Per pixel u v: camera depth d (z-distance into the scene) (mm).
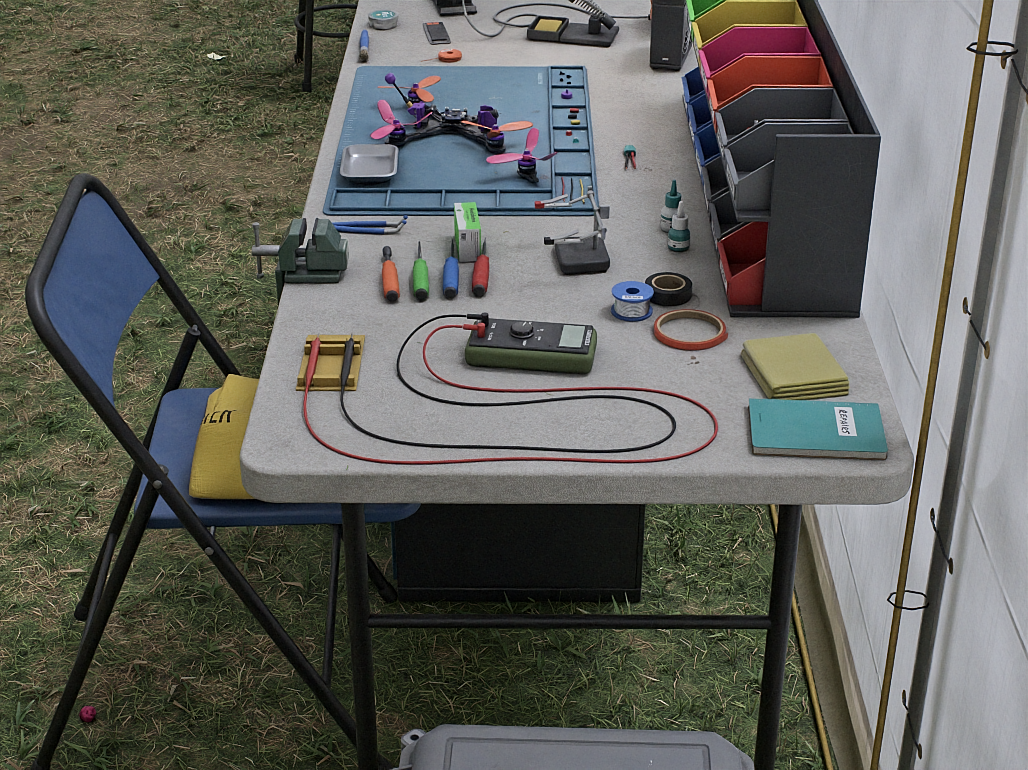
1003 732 1749
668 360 2061
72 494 3104
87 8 5474
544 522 2746
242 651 2724
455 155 2593
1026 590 1671
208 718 2588
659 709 2606
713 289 2221
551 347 2024
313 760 2510
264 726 2573
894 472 1855
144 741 2545
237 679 2665
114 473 3144
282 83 4877
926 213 2075
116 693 2616
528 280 2243
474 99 2792
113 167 4380
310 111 4666
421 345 2093
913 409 2147
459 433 1919
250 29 5277
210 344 2564
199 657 2711
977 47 1680
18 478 3149
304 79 4818
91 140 4534
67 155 4447
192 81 4911
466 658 2709
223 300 3753
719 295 2206
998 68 1765
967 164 1742
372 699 2223
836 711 2587
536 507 2731
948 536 1968
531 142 2537
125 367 3500
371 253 2311
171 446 2423
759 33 2475
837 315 2153
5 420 3323
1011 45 1688
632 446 1896
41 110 4711
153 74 4960
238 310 3713
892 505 2265
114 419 2135
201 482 2292
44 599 2839
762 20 2591
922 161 2097
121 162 4408
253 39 5180
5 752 2524
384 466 1861
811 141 2030
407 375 2030
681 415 1953
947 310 1972
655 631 2767
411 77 2879
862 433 1899
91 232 2379
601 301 2192
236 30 5291
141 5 5500
